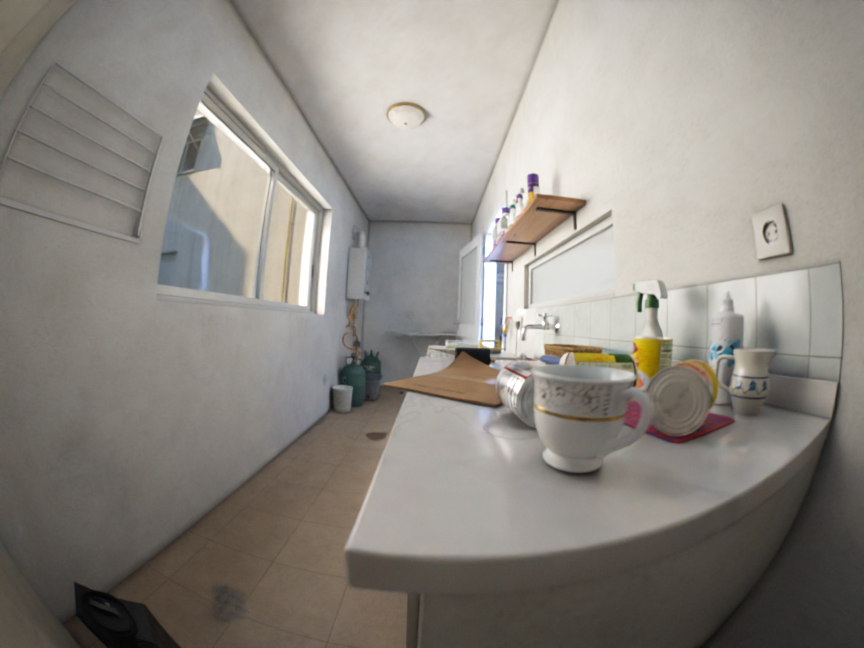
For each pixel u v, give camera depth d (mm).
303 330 2430
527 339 1714
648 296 545
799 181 177
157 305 925
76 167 434
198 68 844
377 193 3583
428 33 1249
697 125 410
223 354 1378
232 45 993
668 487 156
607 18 596
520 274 1910
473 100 1828
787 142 174
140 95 601
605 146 822
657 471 182
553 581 116
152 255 878
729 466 155
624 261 774
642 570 118
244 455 1514
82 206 509
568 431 192
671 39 372
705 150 408
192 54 767
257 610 628
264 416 1782
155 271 902
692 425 228
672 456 202
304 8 999
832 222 110
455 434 295
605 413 183
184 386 1079
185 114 881
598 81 782
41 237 351
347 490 1583
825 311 155
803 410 181
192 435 1100
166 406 957
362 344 4604
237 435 1465
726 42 199
